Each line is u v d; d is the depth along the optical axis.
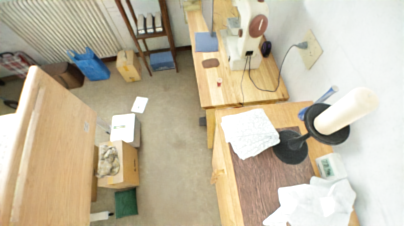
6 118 0.866
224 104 0.702
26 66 1.448
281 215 0.454
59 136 0.836
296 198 0.458
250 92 0.718
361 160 0.437
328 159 0.446
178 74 1.692
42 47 1.392
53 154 0.786
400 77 0.314
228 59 0.728
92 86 1.667
